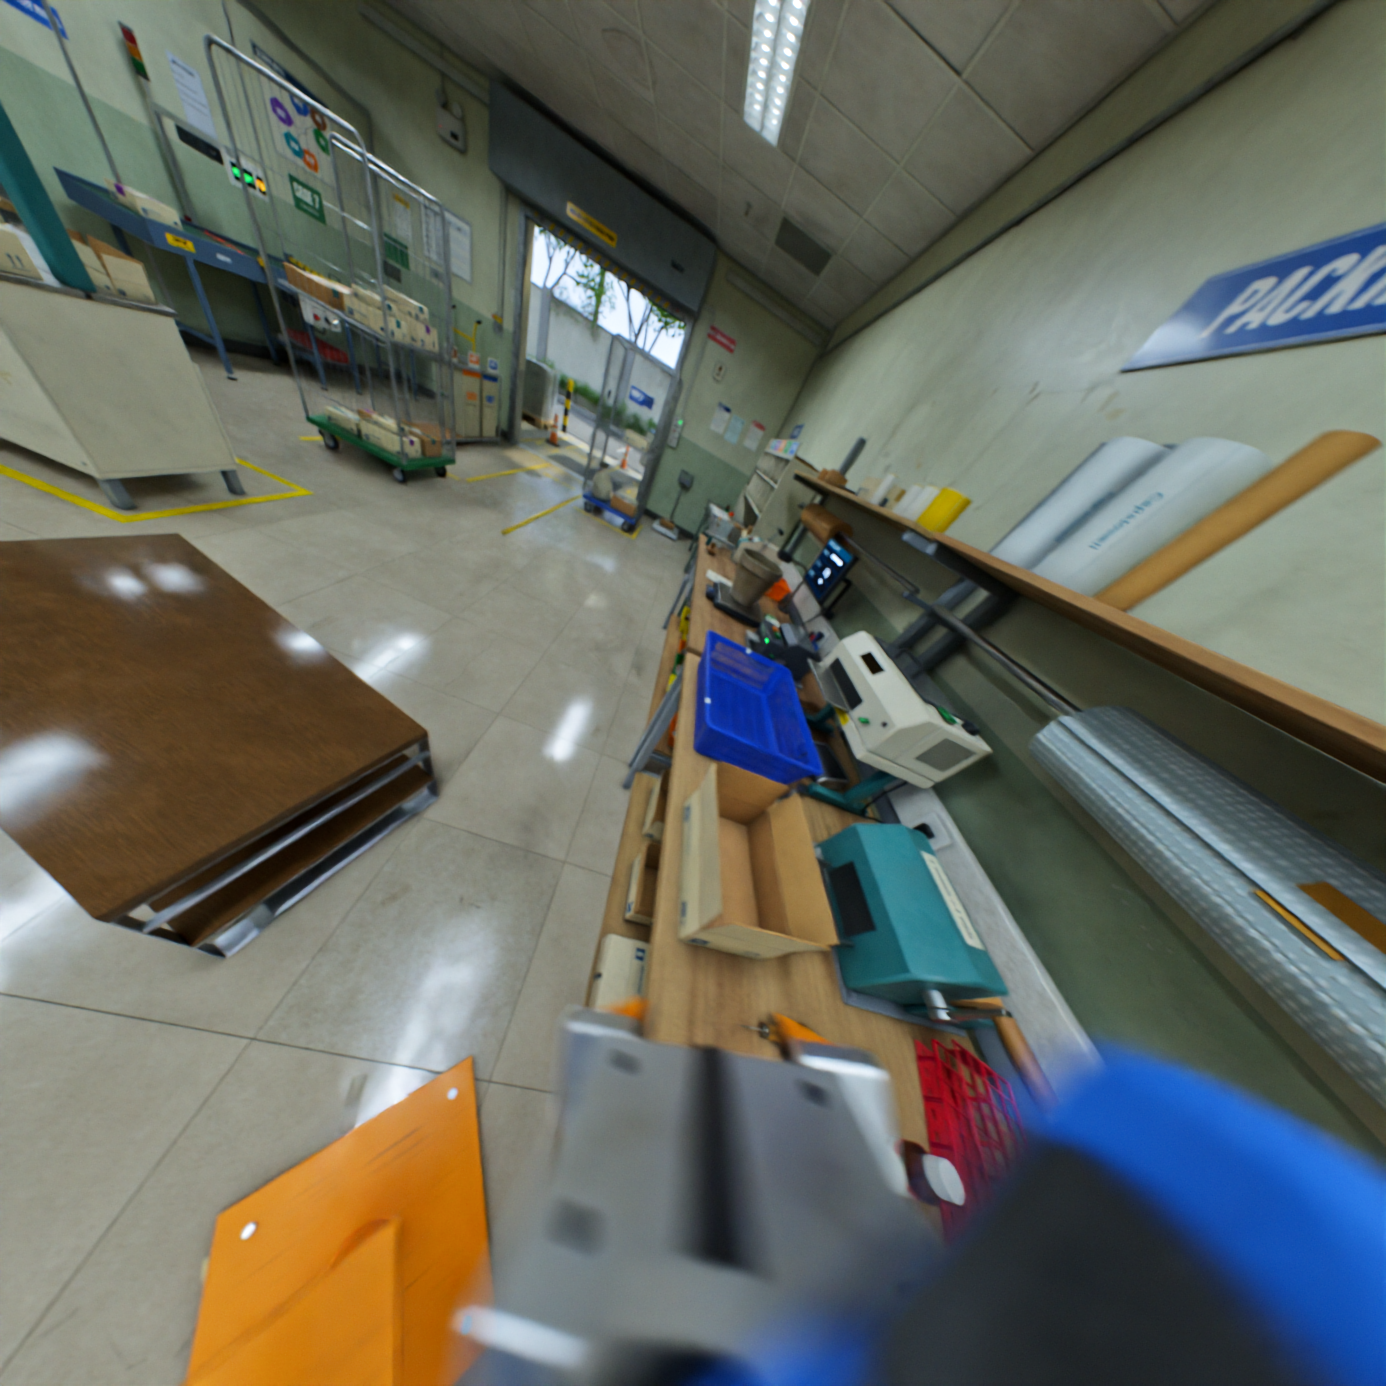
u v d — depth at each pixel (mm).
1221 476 487
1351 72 642
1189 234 800
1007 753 764
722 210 3079
